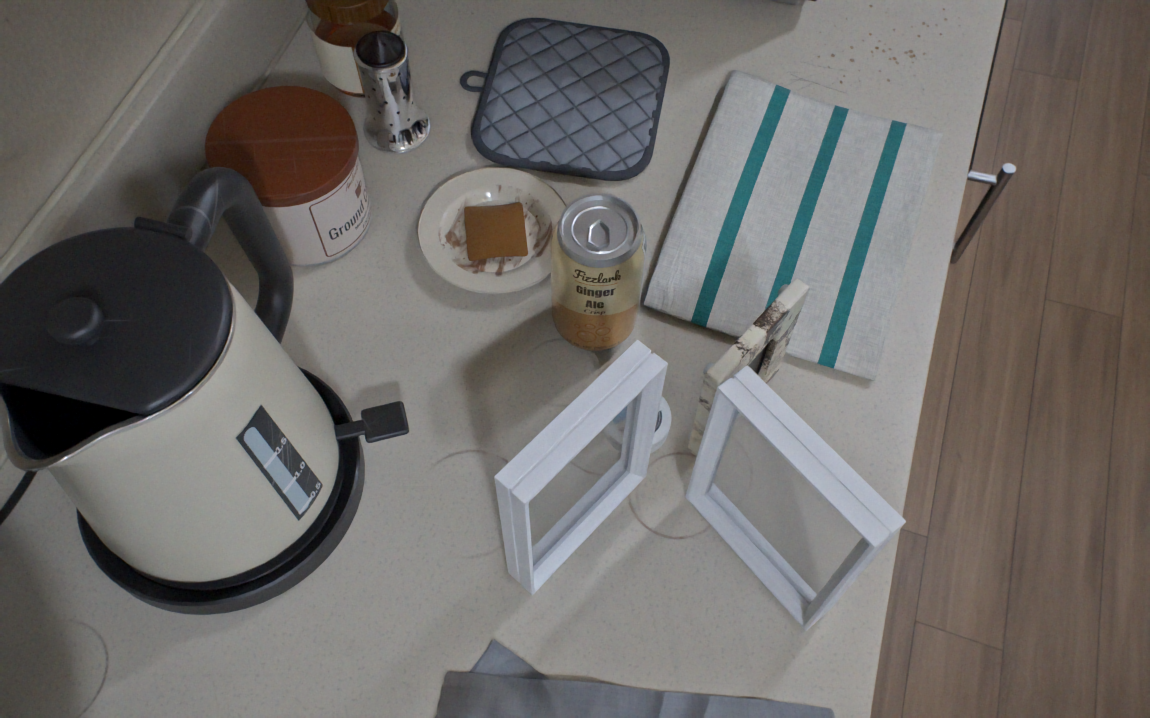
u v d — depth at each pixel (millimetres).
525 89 875
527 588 662
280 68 897
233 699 636
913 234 807
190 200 565
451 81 893
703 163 829
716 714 632
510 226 798
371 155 851
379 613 661
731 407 574
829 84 896
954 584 1600
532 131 852
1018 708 1513
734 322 763
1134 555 1629
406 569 676
